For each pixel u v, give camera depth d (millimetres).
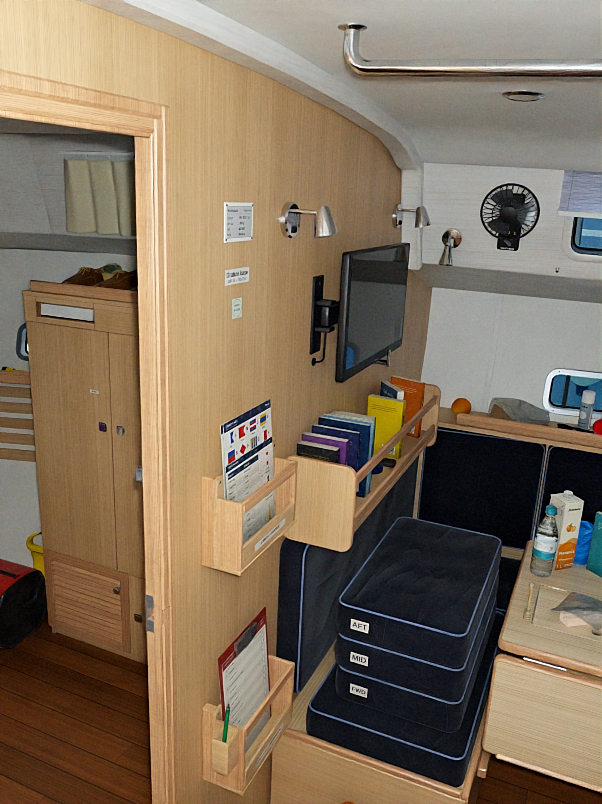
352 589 1942
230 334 1418
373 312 1947
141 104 1035
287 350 1688
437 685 1816
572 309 2801
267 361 1596
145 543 1297
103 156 2687
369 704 1929
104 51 964
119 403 2443
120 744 2352
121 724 2441
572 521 2074
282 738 1970
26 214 2929
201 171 1230
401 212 2322
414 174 2274
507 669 1740
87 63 938
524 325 2871
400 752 1839
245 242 1416
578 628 1827
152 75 1066
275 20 1103
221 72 1239
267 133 1429
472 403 2958
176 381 1262
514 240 2287
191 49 1147
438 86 1520
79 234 2910
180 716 1474
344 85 1577
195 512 1399
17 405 3391
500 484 2754
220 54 1195
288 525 1620
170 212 1145
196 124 1194
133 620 2682
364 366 1951
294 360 1736
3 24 806
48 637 2895
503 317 2891
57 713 2478
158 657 1346
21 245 3217
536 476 2708
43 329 2503
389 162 2177
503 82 1426
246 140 1356
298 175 1593
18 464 3417
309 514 1771
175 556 1354
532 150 2042
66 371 2508
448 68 1055
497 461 2735
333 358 1989
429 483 2848
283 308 1630
